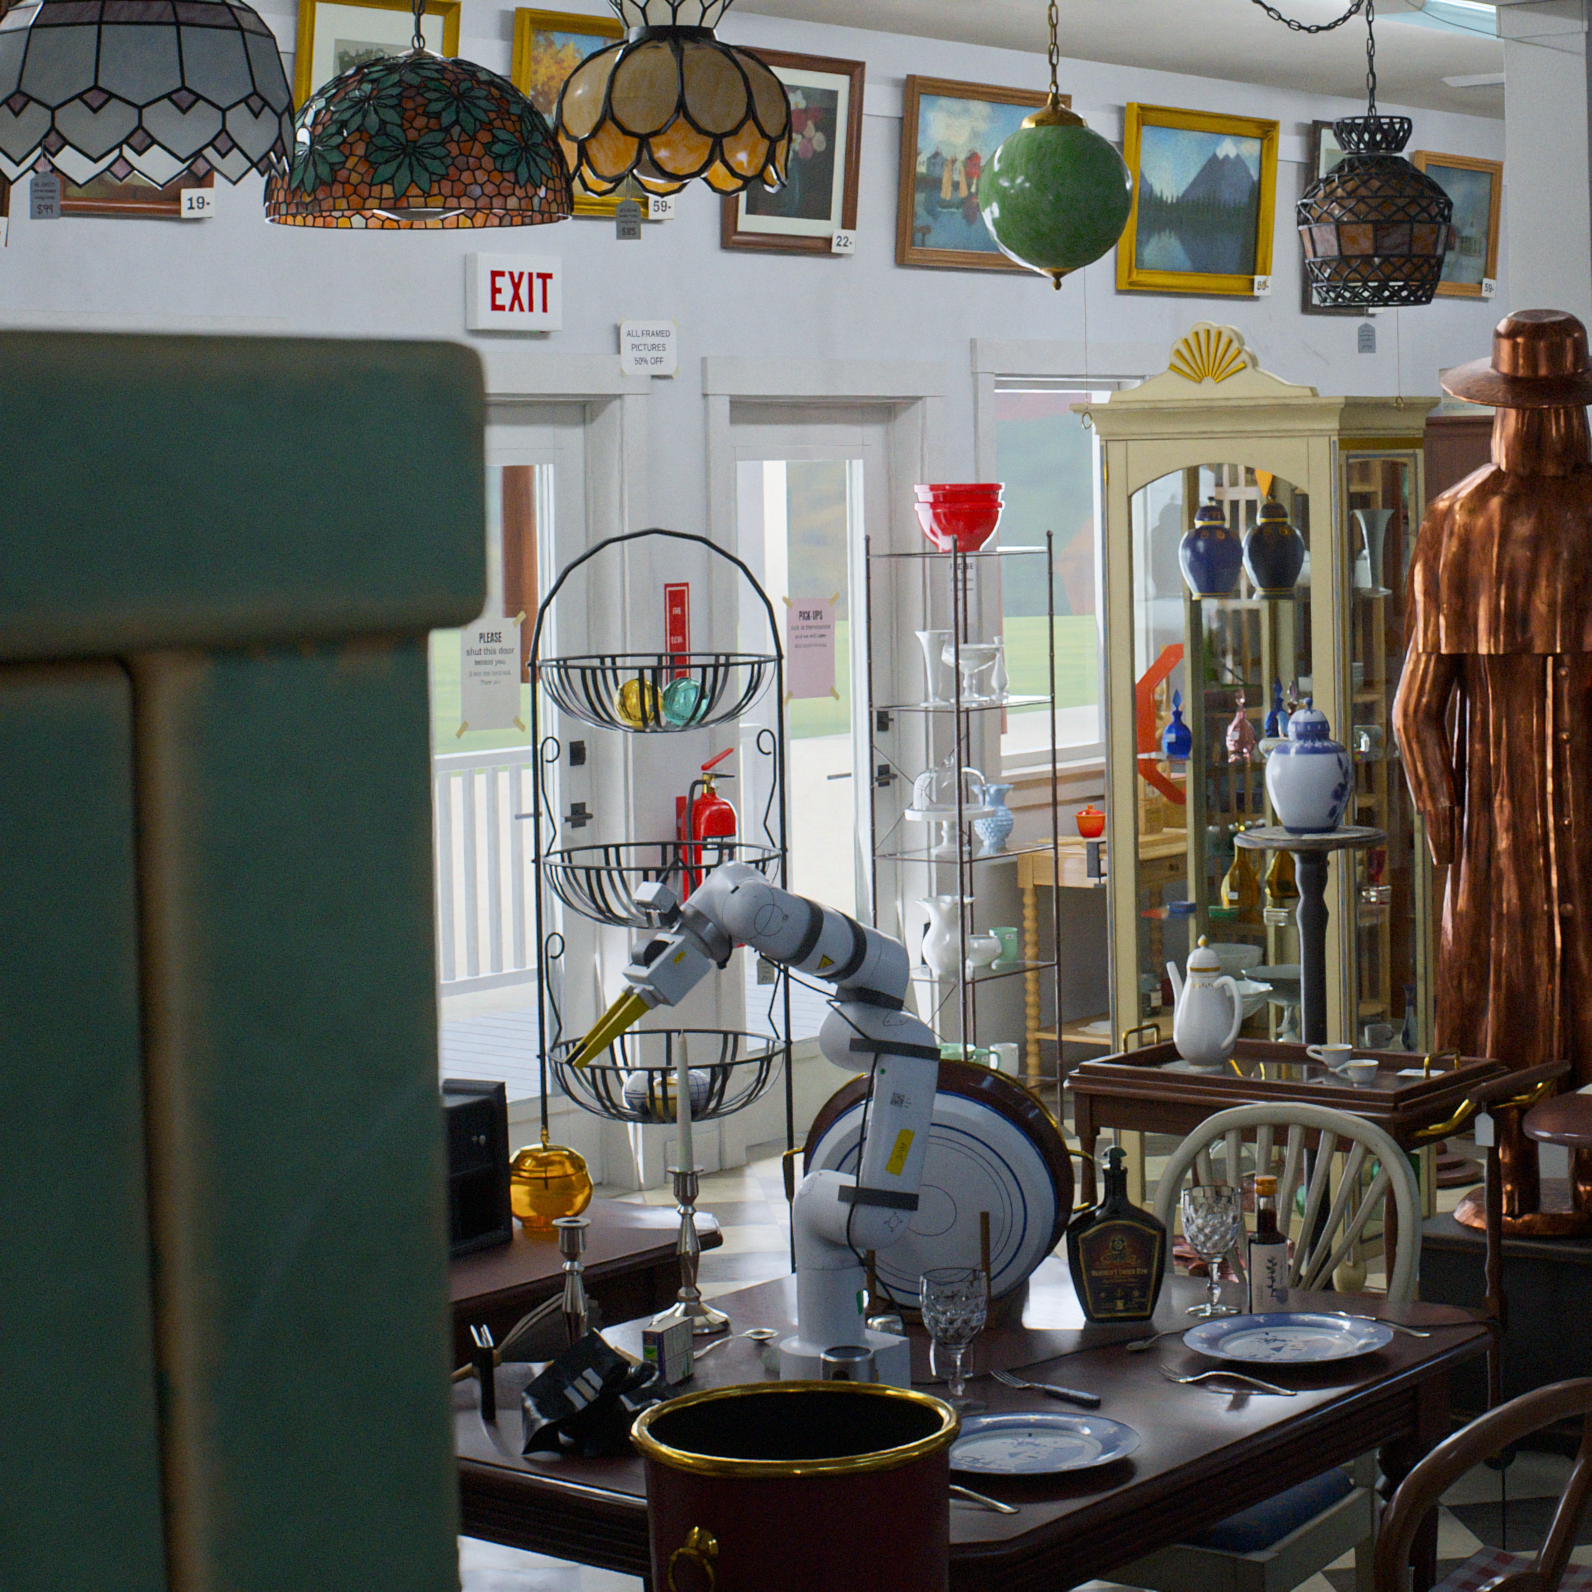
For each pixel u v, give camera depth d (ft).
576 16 29.690
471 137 14.902
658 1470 10.622
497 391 29.031
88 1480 1.407
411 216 15.310
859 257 33.207
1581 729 22.173
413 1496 1.553
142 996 1.467
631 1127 30.113
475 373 1.585
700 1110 21.705
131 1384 1.430
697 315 31.266
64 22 13.529
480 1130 16.663
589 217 30.145
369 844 1.554
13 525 1.365
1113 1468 12.815
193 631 1.444
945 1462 10.806
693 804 30.508
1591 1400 12.147
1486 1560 14.233
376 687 1.562
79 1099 1.418
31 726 1.408
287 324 27.119
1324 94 40.328
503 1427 13.381
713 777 30.635
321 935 1.527
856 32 33.286
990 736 34.526
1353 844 22.671
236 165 14.630
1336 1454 14.219
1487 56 36.703
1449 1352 14.522
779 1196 29.832
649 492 30.653
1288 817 22.949
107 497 1.406
